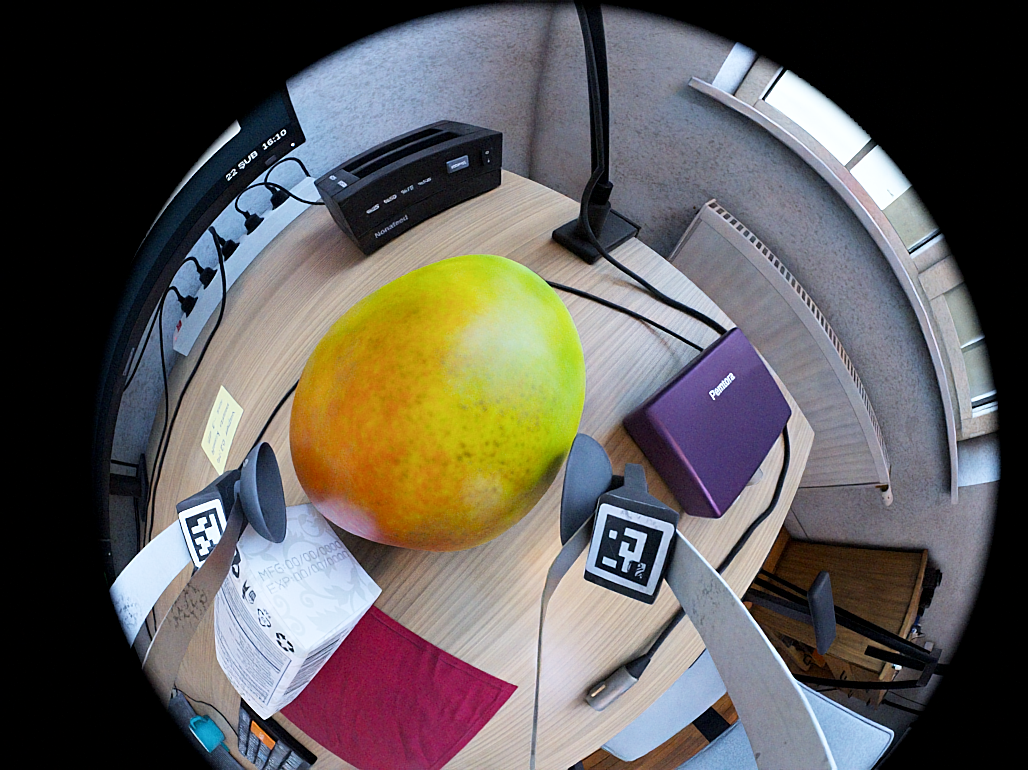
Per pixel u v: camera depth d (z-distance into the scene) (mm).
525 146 437
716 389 161
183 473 134
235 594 58
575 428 111
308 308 178
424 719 150
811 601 270
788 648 875
